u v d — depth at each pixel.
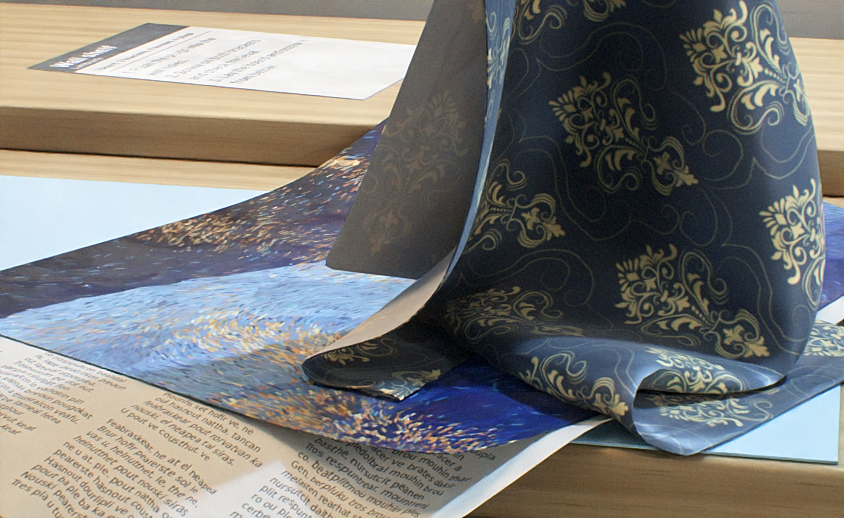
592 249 0.631
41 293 0.672
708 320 0.612
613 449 0.561
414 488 0.551
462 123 0.619
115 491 0.556
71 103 0.845
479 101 0.618
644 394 0.584
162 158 0.839
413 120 0.611
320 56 0.930
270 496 0.554
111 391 0.592
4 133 0.847
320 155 0.825
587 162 0.628
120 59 0.921
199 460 0.564
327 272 0.695
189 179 0.810
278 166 0.828
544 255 0.638
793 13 1.001
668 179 0.607
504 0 0.552
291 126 0.824
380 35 0.976
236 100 0.852
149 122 0.835
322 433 0.558
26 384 0.597
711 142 0.595
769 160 0.594
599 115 0.620
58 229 0.743
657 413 0.568
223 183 0.804
